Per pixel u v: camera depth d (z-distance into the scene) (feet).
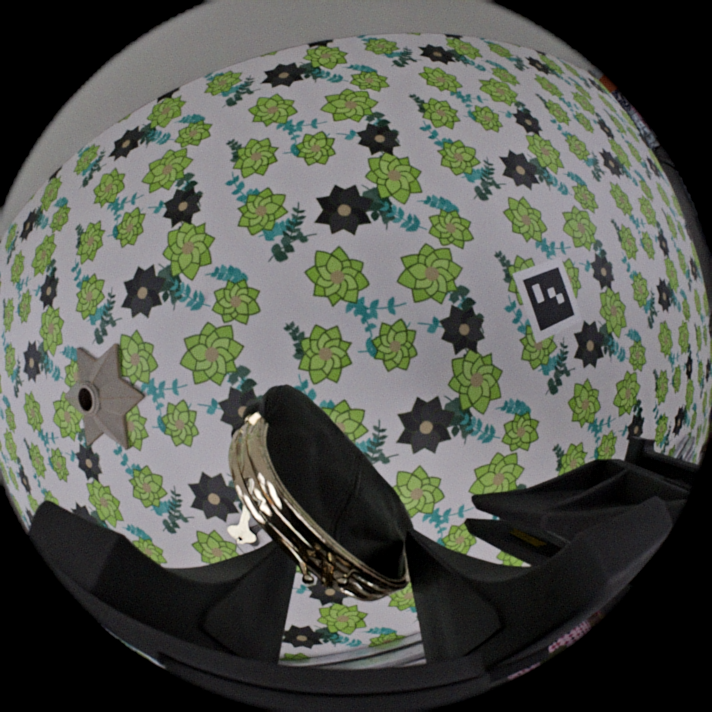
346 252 1.009
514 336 1.026
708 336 1.119
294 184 1.009
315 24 0.906
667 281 1.087
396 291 1.012
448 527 0.996
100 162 0.976
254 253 0.996
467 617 0.172
